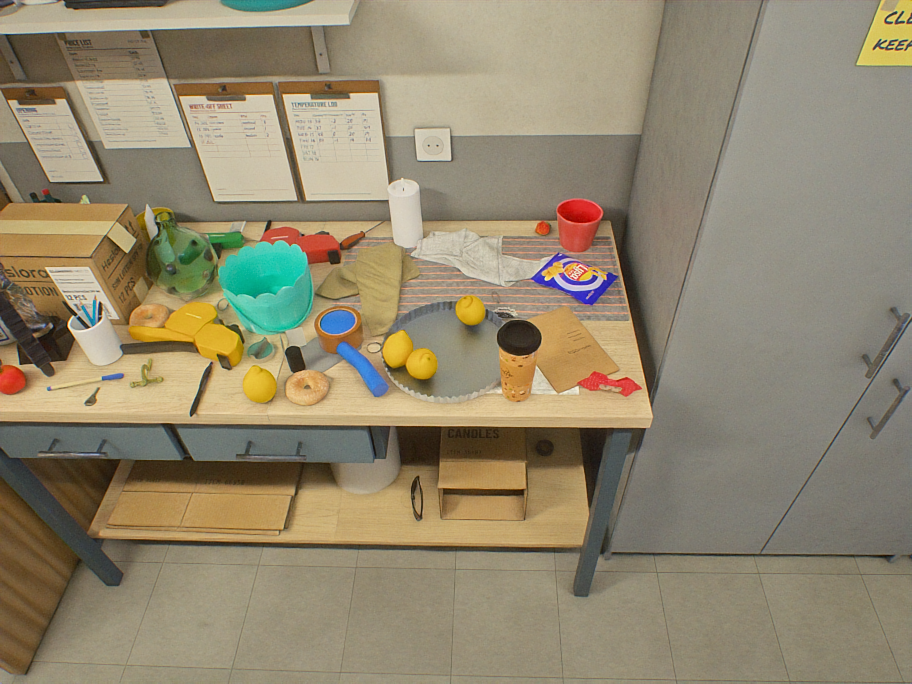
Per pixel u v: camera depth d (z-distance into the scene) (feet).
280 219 5.671
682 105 3.913
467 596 6.305
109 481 7.152
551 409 4.147
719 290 3.858
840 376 4.367
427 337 4.600
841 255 3.644
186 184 5.442
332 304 4.879
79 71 4.747
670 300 4.173
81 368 4.506
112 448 4.699
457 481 5.763
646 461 5.150
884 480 5.248
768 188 3.353
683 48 3.889
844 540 5.975
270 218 5.666
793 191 3.360
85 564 6.628
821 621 6.036
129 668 5.906
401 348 4.274
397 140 5.097
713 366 4.334
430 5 4.372
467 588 6.361
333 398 4.258
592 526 5.286
